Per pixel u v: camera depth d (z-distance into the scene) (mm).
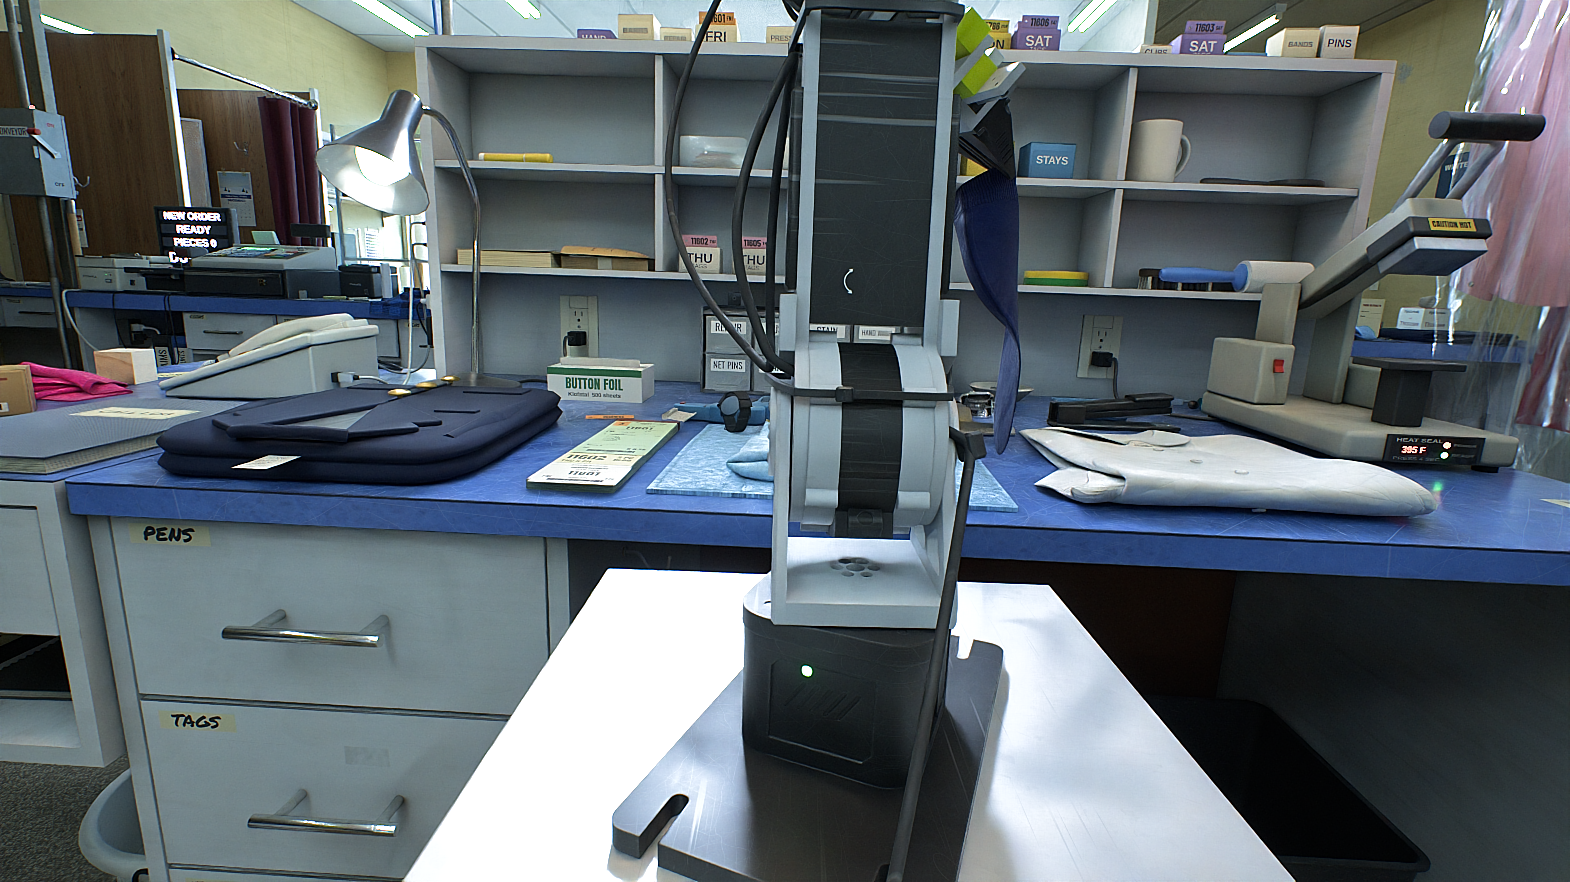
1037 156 1150
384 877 700
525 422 791
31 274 3332
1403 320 2968
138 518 633
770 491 638
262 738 674
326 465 621
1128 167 1152
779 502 297
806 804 282
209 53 4334
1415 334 2626
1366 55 4797
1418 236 811
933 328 313
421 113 942
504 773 308
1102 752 337
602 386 1087
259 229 4193
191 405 863
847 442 286
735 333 380
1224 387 1069
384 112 911
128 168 3217
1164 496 617
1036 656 423
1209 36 1100
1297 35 1090
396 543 628
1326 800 1031
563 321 1318
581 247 1208
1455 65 4112
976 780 300
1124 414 1006
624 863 263
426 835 688
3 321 2927
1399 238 823
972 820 290
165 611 651
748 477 672
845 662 289
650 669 394
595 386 1088
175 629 654
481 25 5335
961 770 305
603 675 386
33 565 625
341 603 642
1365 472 635
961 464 762
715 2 464
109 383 1012
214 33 4363
